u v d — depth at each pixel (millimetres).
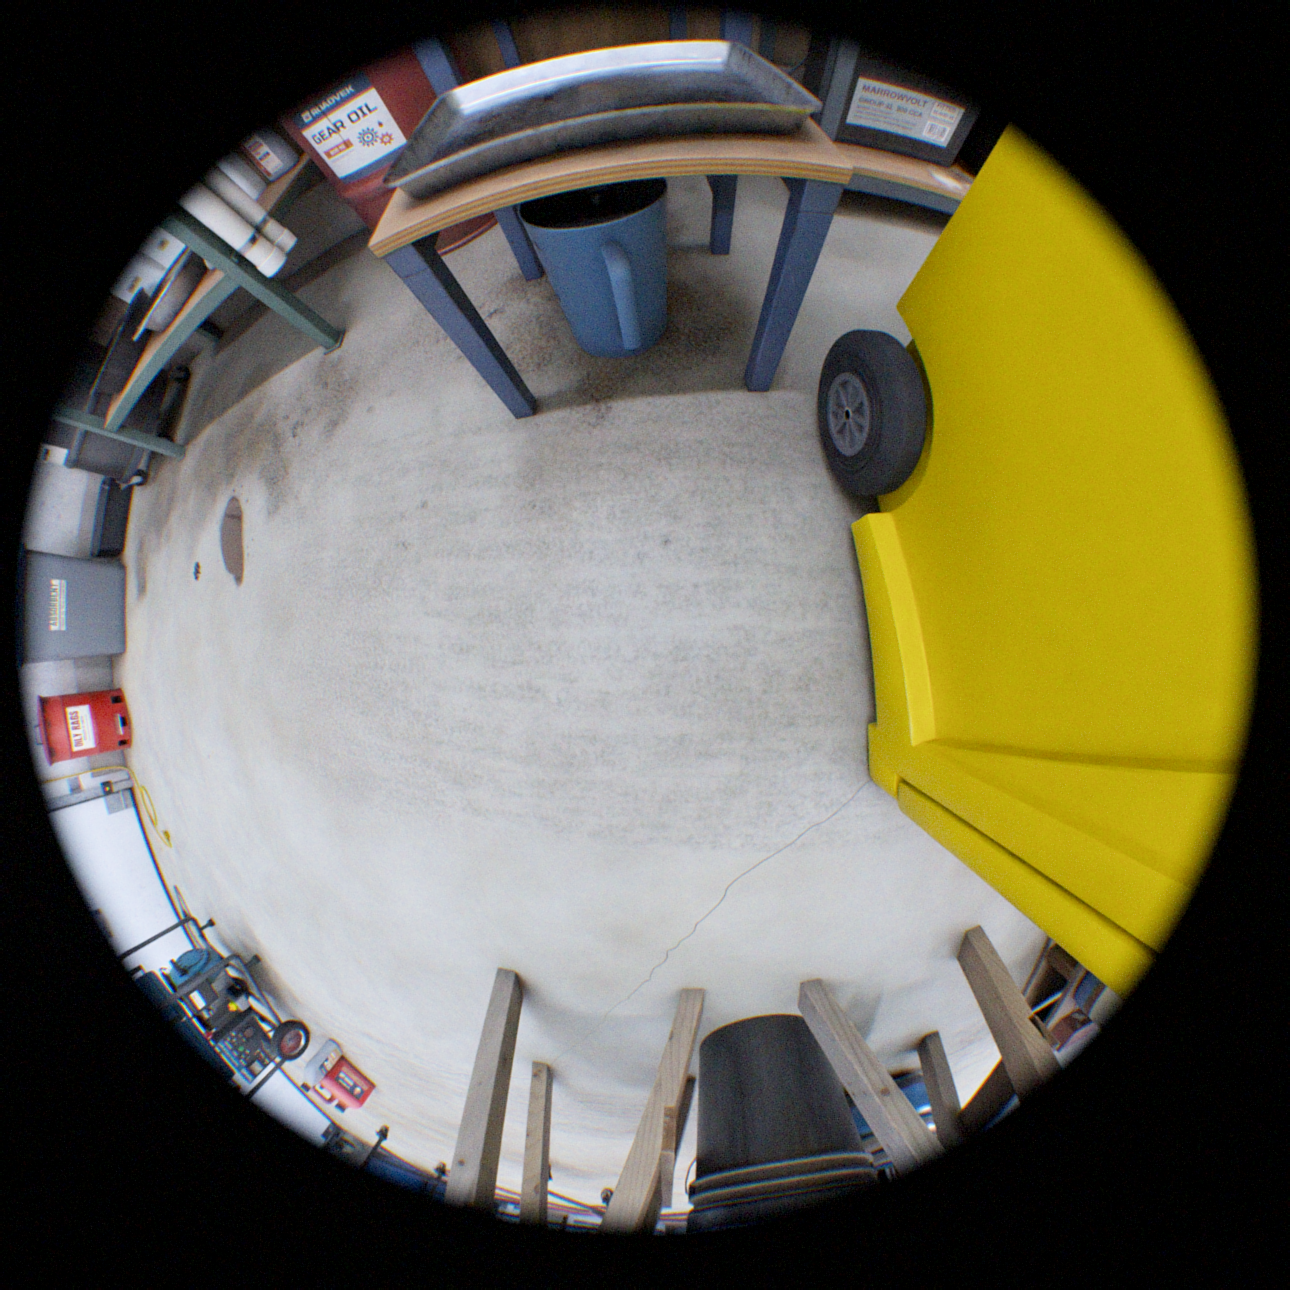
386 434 515
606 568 472
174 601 612
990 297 137
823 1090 259
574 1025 472
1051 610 165
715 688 456
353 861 520
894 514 354
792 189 164
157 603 633
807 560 446
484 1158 139
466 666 491
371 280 541
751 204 452
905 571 350
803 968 432
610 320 387
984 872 187
